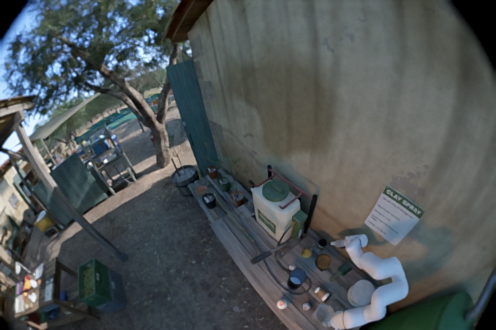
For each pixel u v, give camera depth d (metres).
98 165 2.829
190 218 2.484
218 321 1.314
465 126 0.149
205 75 1.536
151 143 5.324
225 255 1.937
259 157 1.457
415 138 0.366
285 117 0.947
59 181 2.221
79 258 1.943
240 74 1.078
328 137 0.753
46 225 2.205
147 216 2.632
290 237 1.164
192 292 1.594
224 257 1.917
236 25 0.799
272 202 1.005
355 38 0.366
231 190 2.074
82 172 2.564
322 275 0.941
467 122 0.135
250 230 1.347
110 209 2.919
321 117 0.729
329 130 0.727
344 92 0.553
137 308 1.401
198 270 1.812
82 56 1.110
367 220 0.717
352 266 0.924
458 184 0.227
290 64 0.698
